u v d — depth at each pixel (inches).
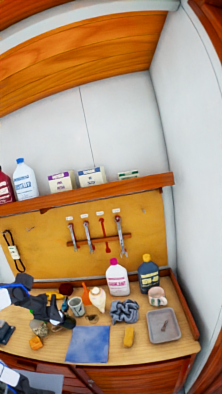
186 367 19.65
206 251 20.41
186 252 29.41
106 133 31.69
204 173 18.12
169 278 36.65
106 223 35.44
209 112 13.66
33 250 38.38
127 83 28.93
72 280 40.39
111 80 28.96
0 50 11.25
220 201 15.52
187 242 28.28
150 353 19.70
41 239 37.45
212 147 15.02
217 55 8.52
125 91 29.38
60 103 30.64
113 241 36.33
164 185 26.05
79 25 13.10
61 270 39.18
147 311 28.69
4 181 30.60
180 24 10.90
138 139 31.58
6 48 11.39
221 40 7.00
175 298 30.10
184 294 32.62
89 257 37.69
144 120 30.59
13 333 25.85
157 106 29.70
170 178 25.72
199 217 21.72
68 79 25.99
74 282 39.63
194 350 17.96
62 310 31.75
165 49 17.38
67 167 33.74
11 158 33.93
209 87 12.09
